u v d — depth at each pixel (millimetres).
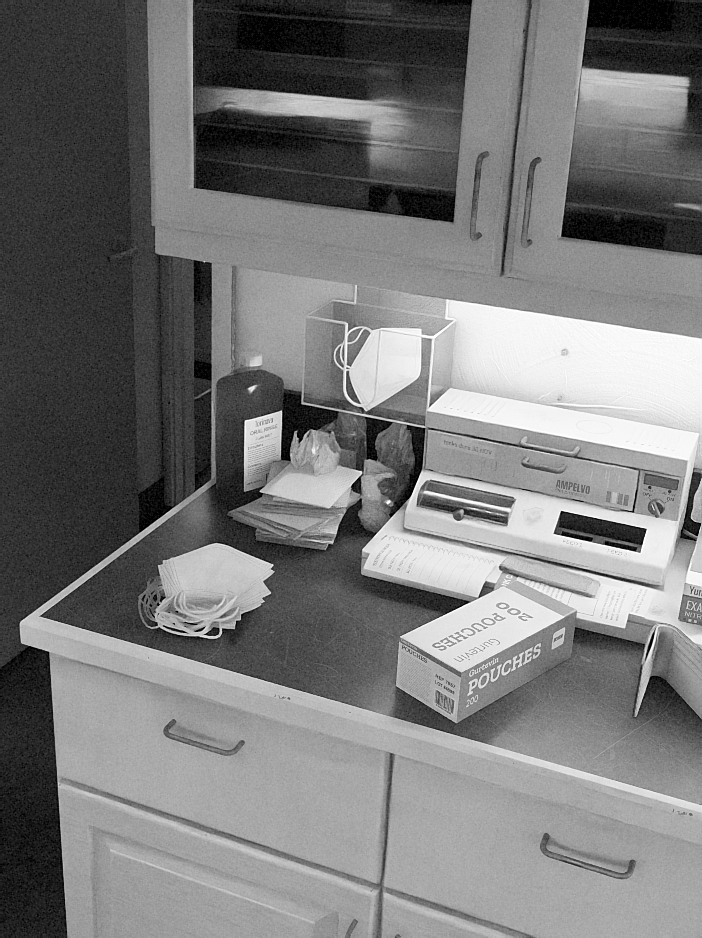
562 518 1780
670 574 1750
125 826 1721
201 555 1693
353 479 1913
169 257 3597
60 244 2880
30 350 2852
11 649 3027
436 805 1482
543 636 1533
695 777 1379
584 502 1790
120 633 1604
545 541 1749
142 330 3599
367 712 1465
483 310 1881
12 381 2811
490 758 1401
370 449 2030
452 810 1475
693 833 1328
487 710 1481
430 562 1737
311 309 1999
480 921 1541
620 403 1848
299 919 1651
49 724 2814
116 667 1585
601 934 1455
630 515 1751
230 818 1631
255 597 1627
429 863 1521
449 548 1792
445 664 1439
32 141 2704
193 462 3998
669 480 1713
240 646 1589
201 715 1583
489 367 1912
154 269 3593
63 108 2786
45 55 2686
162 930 1772
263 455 1970
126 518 3439
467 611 1554
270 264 1668
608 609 1639
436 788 1473
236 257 1685
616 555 1715
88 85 2858
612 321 1508
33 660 3059
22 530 2969
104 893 1804
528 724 1458
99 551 3335
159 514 3875
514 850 1460
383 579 1774
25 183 2710
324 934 1651
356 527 1935
